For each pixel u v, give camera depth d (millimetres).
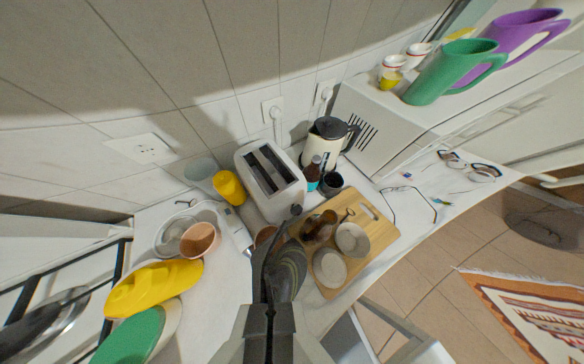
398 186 580
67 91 280
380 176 534
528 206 1505
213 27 292
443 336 1039
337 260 383
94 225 420
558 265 1284
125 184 438
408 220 509
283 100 485
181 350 359
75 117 305
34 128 302
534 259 1291
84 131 321
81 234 393
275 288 86
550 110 555
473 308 1116
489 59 349
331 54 459
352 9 406
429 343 416
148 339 320
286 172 415
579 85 523
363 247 423
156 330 324
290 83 452
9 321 413
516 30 371
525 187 1604
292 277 130
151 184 475
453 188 579
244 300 391
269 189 436
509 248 1317
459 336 1047
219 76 344
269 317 67
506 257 1283
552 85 540
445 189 576
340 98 534
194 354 355
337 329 833
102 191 427
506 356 1037
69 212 437
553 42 522
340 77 548
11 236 329
